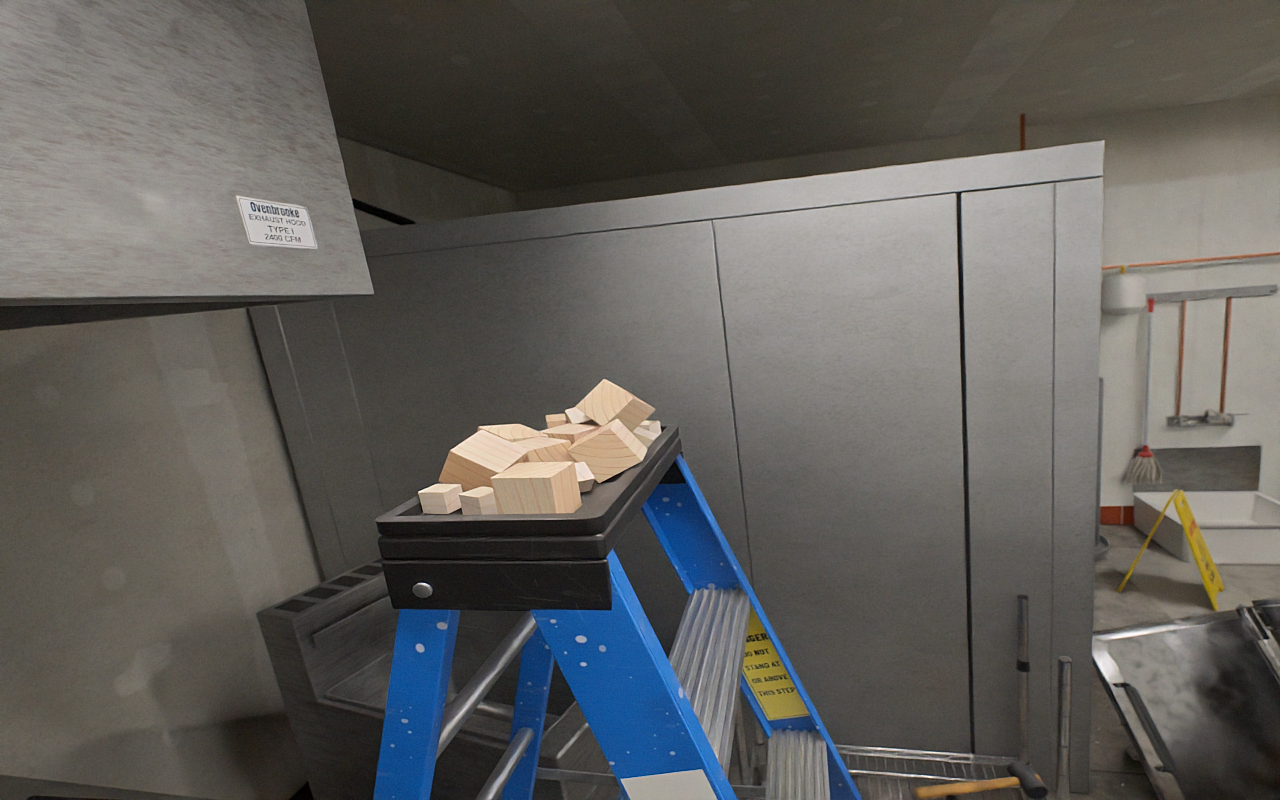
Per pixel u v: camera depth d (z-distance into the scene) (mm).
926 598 1933
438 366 2077
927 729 2043
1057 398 1714
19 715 1537
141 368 1872
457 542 527
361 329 2102
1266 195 3450
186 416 1992
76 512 1684
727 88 2522
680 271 1837
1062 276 1638
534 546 514
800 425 1878
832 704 2092
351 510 2298
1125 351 3783
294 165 770
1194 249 3581
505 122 2729
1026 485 1788
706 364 1890
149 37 610
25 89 510
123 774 1746
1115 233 3641
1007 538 1836
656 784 538
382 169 2995
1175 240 3589
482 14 1739
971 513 1839
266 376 2287
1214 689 1899
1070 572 1823
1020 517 1813
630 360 1936
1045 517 1799
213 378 2089
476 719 1760
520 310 1969
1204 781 1780
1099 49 2423
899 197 1671
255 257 707
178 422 1966
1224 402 3721
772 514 1967
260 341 2196
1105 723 2287
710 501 1999
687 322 1870
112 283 562
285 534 2315
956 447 1801
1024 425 1748
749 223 1764
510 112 2600
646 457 681
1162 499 3916
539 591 524
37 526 1600
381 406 2161
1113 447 3931
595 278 1894
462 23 1783
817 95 2708
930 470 1833
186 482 1976
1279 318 3580
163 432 1919
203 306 934
